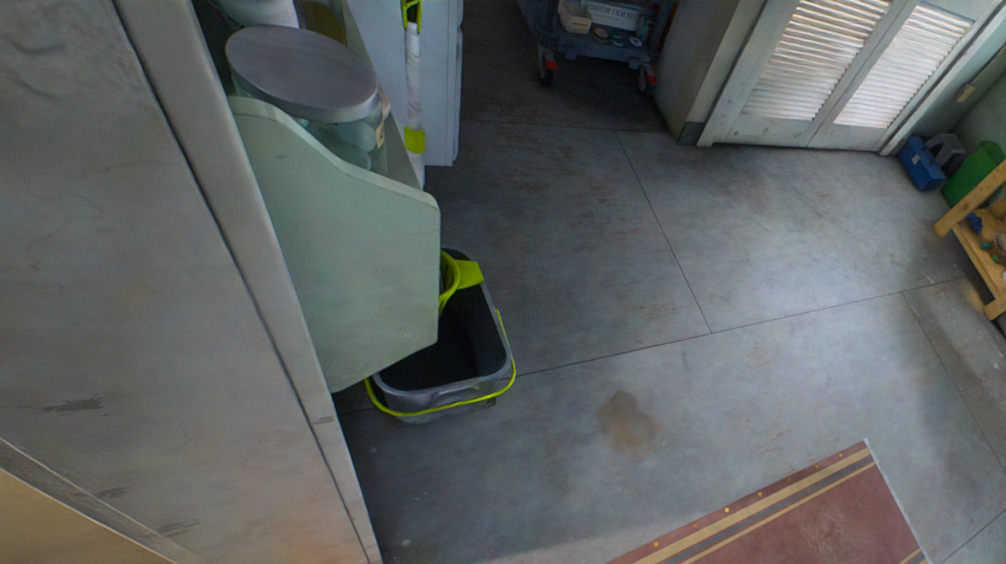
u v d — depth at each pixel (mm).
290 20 471
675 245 2228
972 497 2471
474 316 1546
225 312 367
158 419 434
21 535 717
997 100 3520
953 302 3141
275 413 495
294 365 454
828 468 2110
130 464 470
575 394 1723
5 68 213
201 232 309
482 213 1841
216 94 258
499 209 1881
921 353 2761
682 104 2412
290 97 414
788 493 1964
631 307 1981
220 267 334
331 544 900
